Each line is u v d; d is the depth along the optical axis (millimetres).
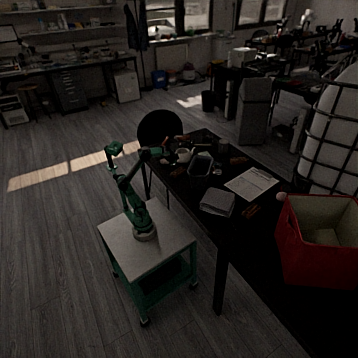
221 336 1514
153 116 2223
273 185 1504
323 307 930
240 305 1658
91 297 1737
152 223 1445
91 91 5003
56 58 4435
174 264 1565
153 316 1621
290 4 6493
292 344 1468
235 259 1108
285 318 904
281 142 3360
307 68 6264
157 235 1429
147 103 4715
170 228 1468
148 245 1375
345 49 4507
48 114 4233
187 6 5118
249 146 3307
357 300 946
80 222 2314
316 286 984
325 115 1815
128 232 1455
